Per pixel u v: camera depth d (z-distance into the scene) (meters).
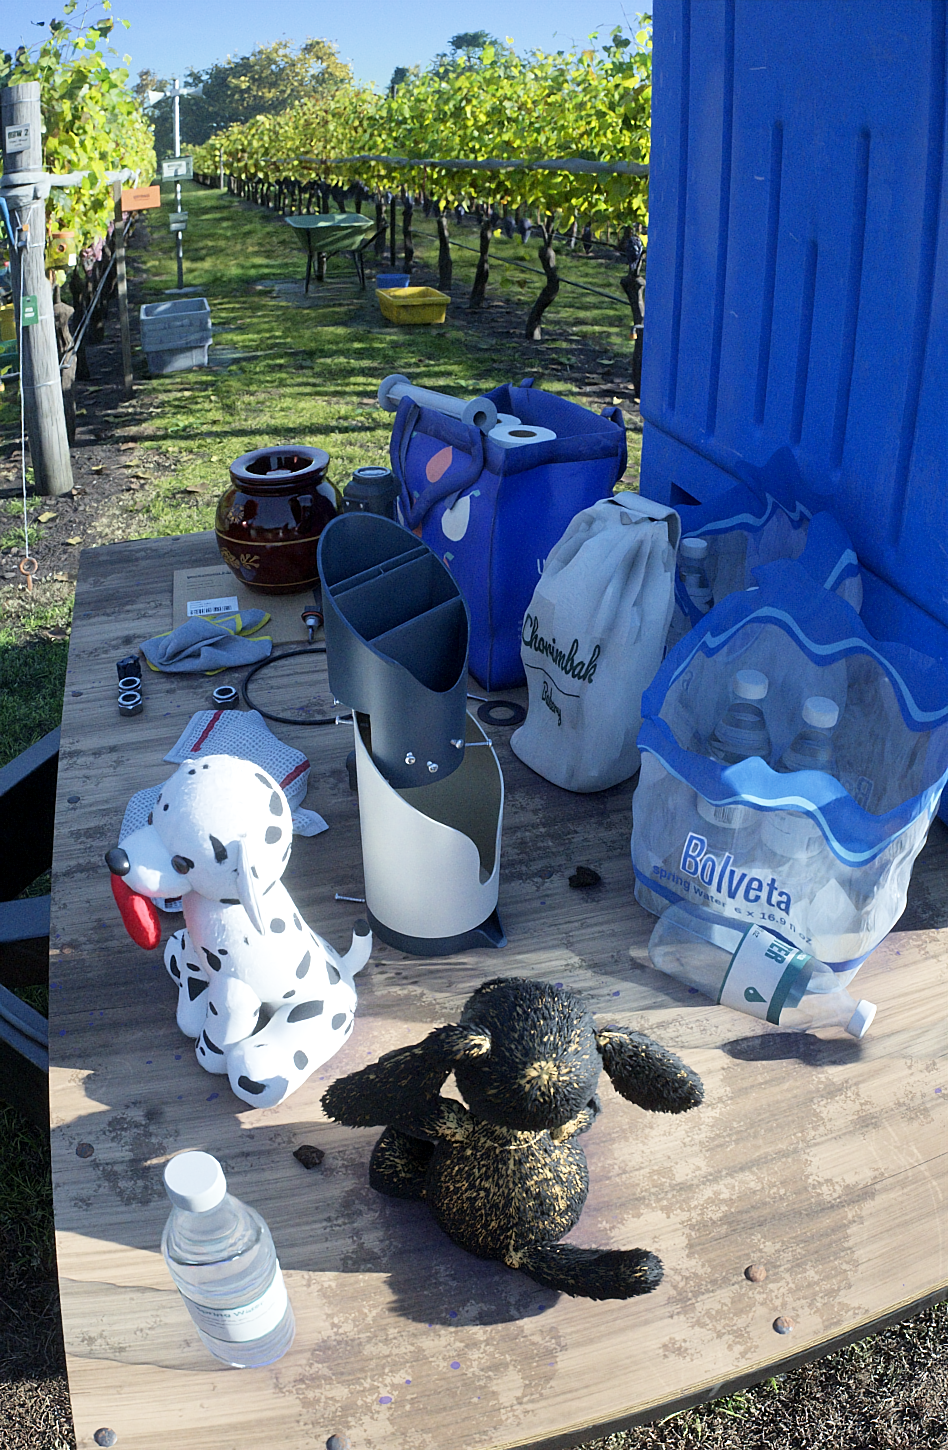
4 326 6.149
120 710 1.252
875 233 0.952
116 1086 0.784
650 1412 0.601
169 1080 0.794
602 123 4.329
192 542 1.729
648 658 1.050
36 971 1.160
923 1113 0.764
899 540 1.067
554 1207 0.631
